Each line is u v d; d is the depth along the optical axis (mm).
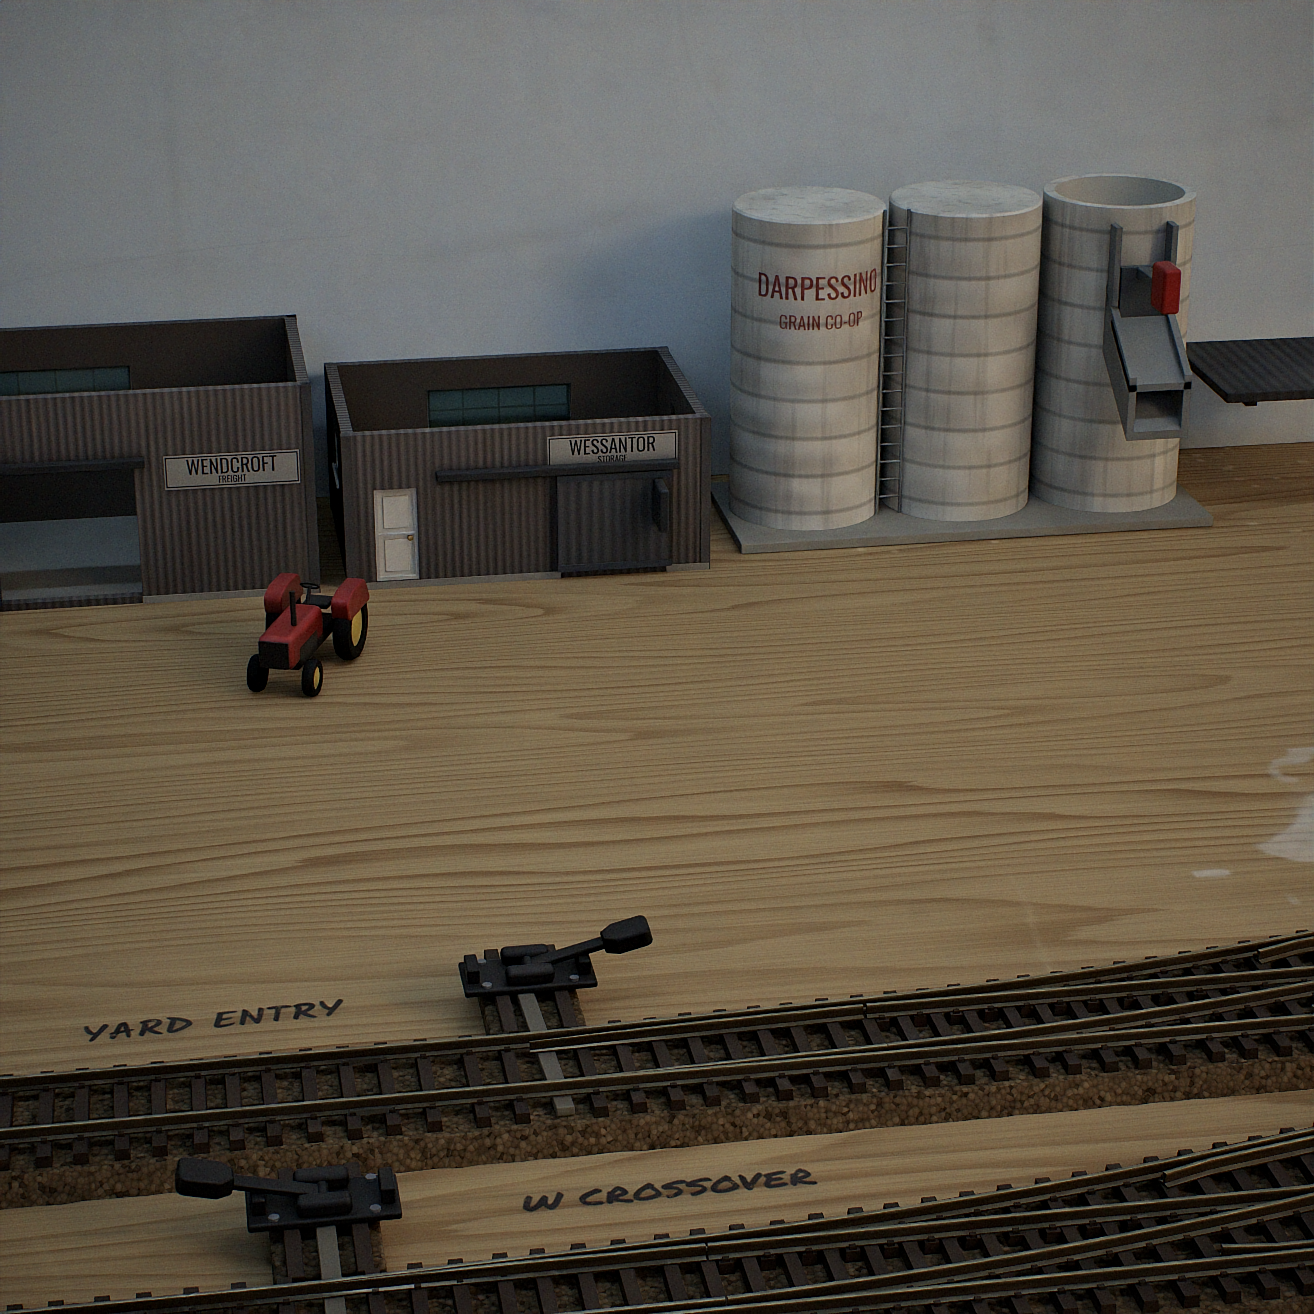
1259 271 856
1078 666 717
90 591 759
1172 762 665
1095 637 735
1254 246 853
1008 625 742
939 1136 517
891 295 797
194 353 799
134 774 659
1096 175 816
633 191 816
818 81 813
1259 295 859
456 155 803
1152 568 780
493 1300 463
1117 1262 471
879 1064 526
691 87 807
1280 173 846
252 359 803
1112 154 835
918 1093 521
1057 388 807
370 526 760
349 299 813
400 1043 529
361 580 719
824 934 588
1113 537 802
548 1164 509
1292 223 852
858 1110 519
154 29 777
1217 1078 530
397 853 622
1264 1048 536
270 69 786
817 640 733
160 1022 554
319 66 788
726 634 737
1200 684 707
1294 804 644
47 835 630
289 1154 504
